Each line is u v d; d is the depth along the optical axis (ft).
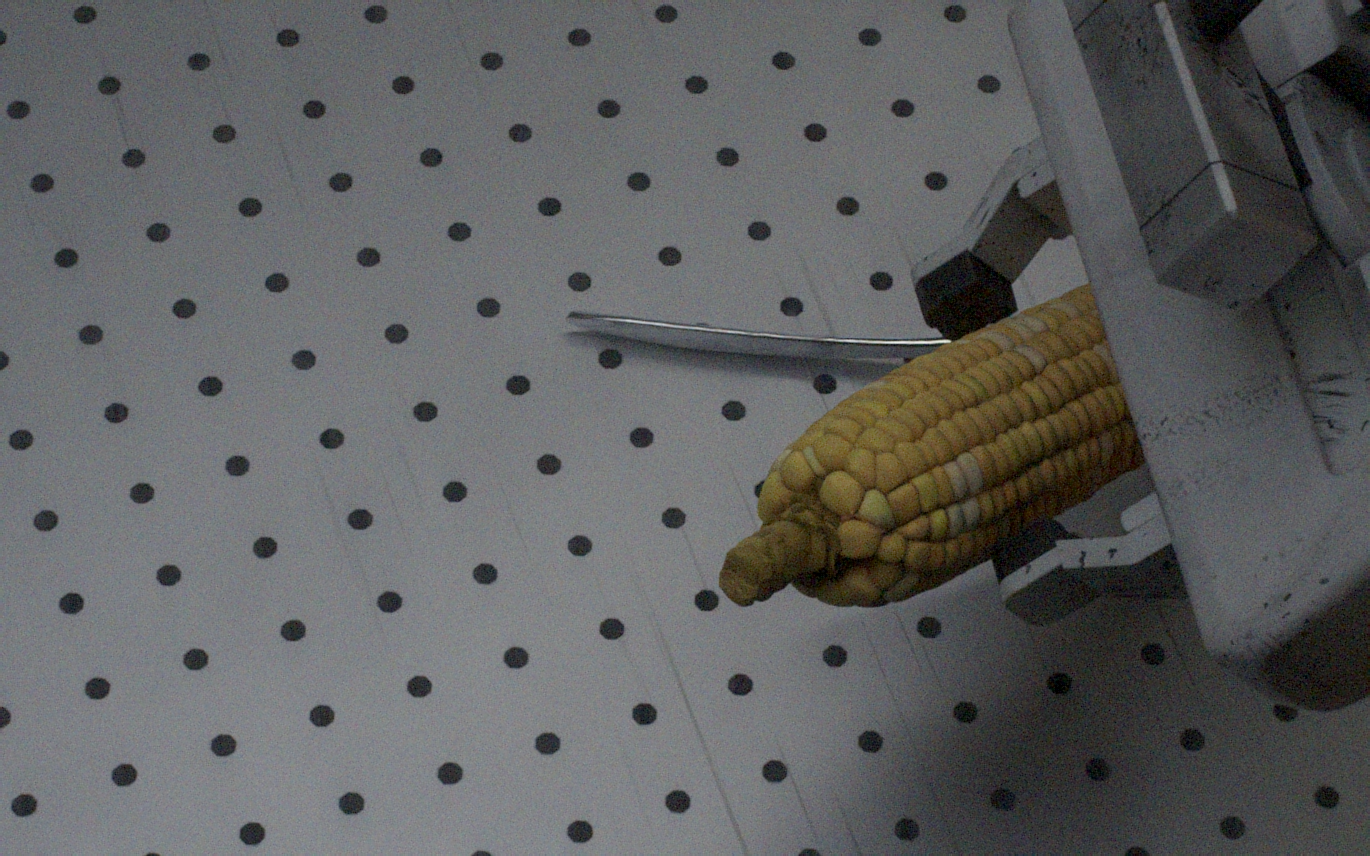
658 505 3.334
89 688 3.250
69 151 3.505
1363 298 2.718
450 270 3.449
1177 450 2.793
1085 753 3.224
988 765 3.217
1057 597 2.890
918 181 3.505
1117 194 2.925
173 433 3.361
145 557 3.300
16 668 3.245
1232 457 2.761
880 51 3.576
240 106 3.533
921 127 3.535
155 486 3.334
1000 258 3.058
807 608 3.287
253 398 3.380
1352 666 2.716
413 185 3.493
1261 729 3.238
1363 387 2.726
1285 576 2.687
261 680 3.244
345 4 3.592
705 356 3.409
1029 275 3.457
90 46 3.563
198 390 3.383
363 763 3.208
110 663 3.249
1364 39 2.925
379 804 3.189
